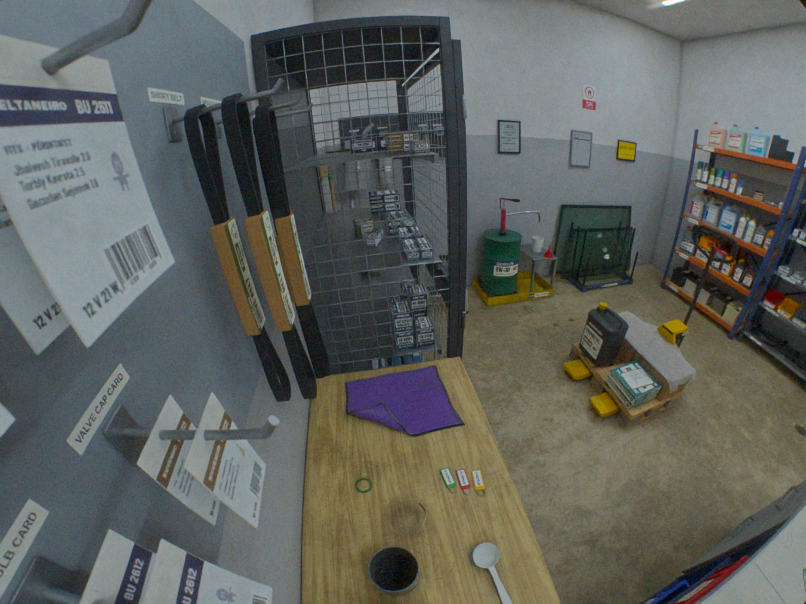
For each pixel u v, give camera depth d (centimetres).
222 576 13.5
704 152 229.2
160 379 24.6
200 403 31.1
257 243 35.7
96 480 13.5
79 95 7.9
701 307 244.0
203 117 29.5
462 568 46.4
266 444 51.1
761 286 186.5
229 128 27.7
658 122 255.3
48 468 10.1
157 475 16.2
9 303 7.2
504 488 61.1
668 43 201.1
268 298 39.8
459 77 67.4
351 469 69.5
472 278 337.5
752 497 90.4
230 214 46.6
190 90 30.6
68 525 10.0
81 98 8.1
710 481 109.7
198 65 31.5
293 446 66.2
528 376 216.3
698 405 157.4
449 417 81.4
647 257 357.9
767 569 27.2
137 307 22.6
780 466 95.6
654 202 312.8
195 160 28.9
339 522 57.2
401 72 117.0
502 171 278.6
